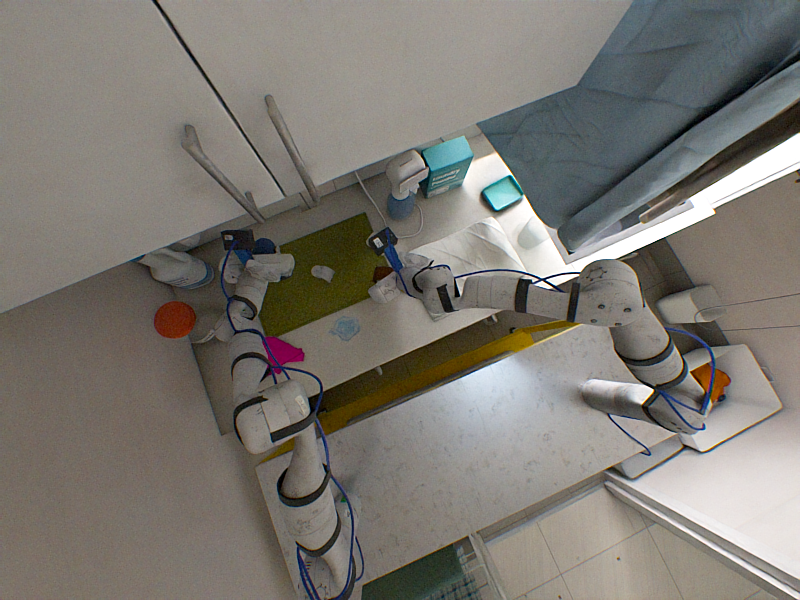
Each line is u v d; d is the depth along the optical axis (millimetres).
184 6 217
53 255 384
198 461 808
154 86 257
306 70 301
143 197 361
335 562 549
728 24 385
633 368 585
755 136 492
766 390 1629
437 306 629
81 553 479
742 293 1594
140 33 221
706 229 1634
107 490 558
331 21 268
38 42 201
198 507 743
